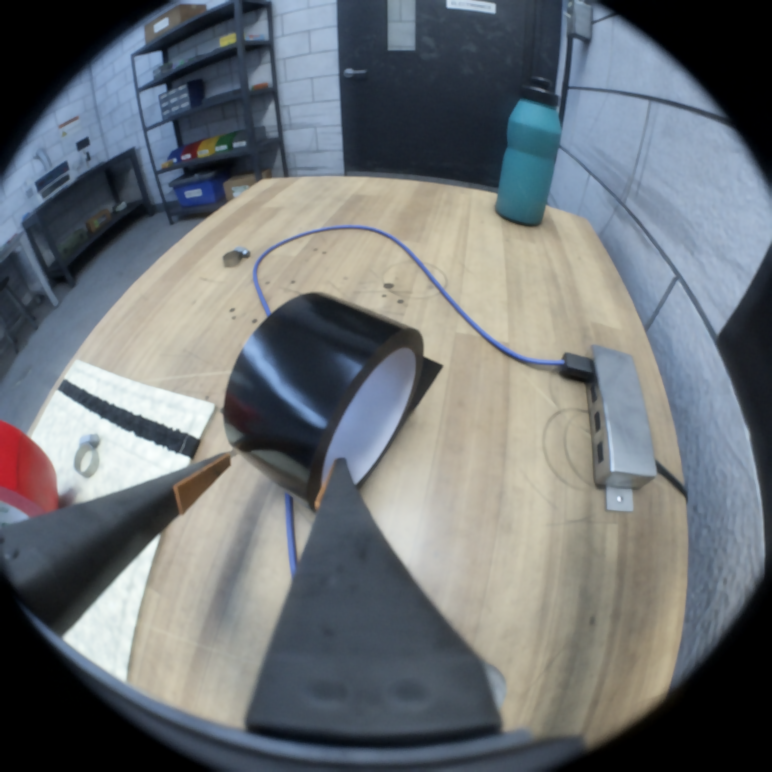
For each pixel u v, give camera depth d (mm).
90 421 194
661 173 234
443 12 861
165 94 1325
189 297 293
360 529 72
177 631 114
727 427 146
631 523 151
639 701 66
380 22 980
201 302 286
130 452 180
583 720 72
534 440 194
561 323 263
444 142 1573
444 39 1017
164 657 100
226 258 329
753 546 77
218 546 152
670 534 139
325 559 57
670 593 112
